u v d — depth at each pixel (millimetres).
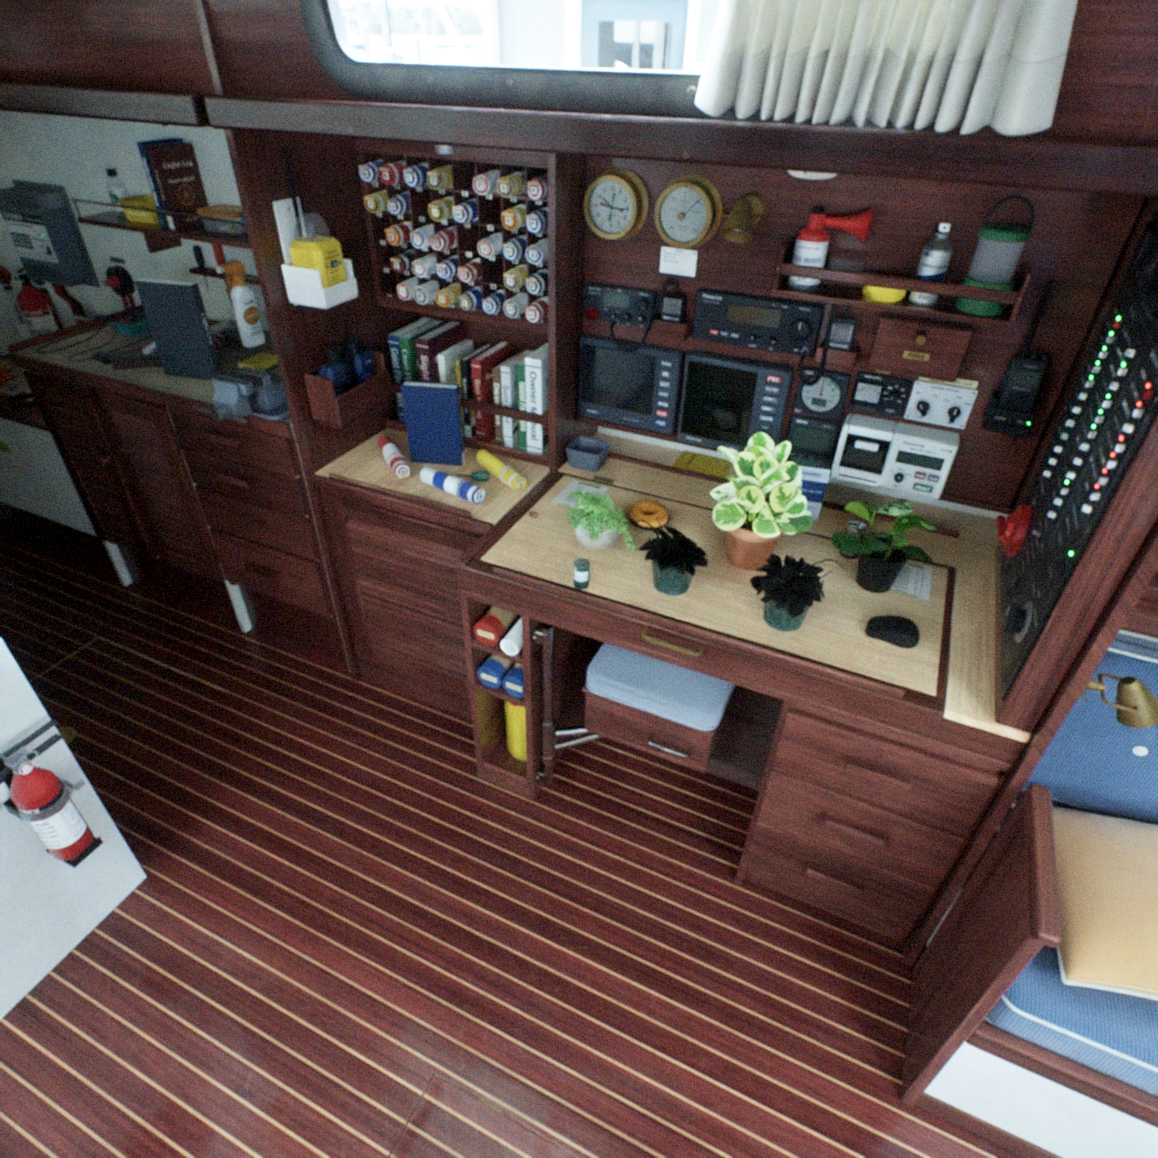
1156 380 946
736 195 1540
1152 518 981
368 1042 1526
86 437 2282
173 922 1723
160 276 2487
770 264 1585
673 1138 1402
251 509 2111
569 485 1897
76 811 1492
